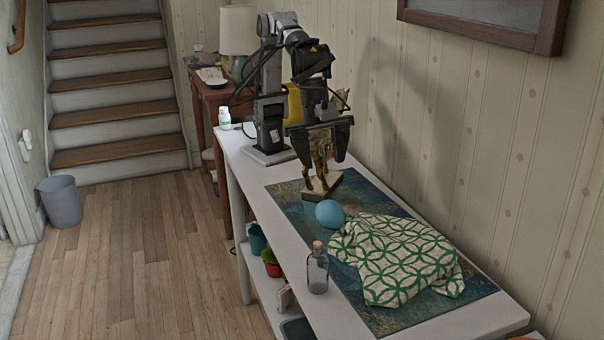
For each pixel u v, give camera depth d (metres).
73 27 3.316
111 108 3.166
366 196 1.090
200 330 1.733
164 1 3.206
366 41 1.147
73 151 2.936
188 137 3.000
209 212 2.554
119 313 1.817
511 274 0.771
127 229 2.402
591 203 0.593
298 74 0.874
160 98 3.316
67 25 3.295
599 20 0.536
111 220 2.488
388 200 1.070
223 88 2.021
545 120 0.649
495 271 0.812
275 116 1.279
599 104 0.558
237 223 1.677
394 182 1.132
